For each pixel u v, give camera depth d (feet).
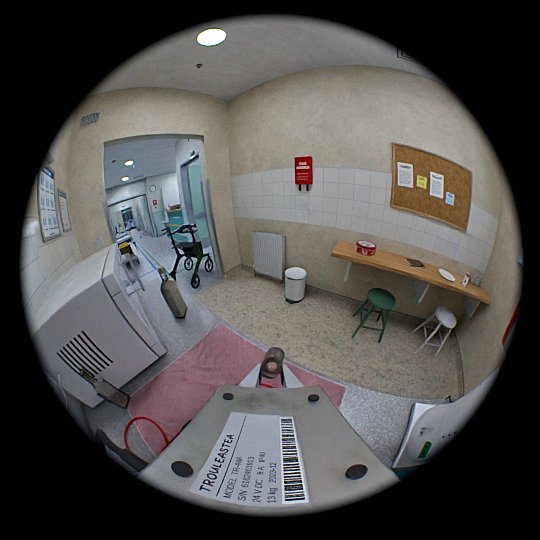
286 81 2.487
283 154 4.235
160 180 15.032
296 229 5.343
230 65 1.550
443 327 2.866
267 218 5.851
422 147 1.691
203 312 1.471
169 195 16.684
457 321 2.352
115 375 0.487
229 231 6.862
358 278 4.705
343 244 4.262
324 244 4.965
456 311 2.383
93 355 0.363
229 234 6.913
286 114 3.354
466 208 1.407
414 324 3.741
